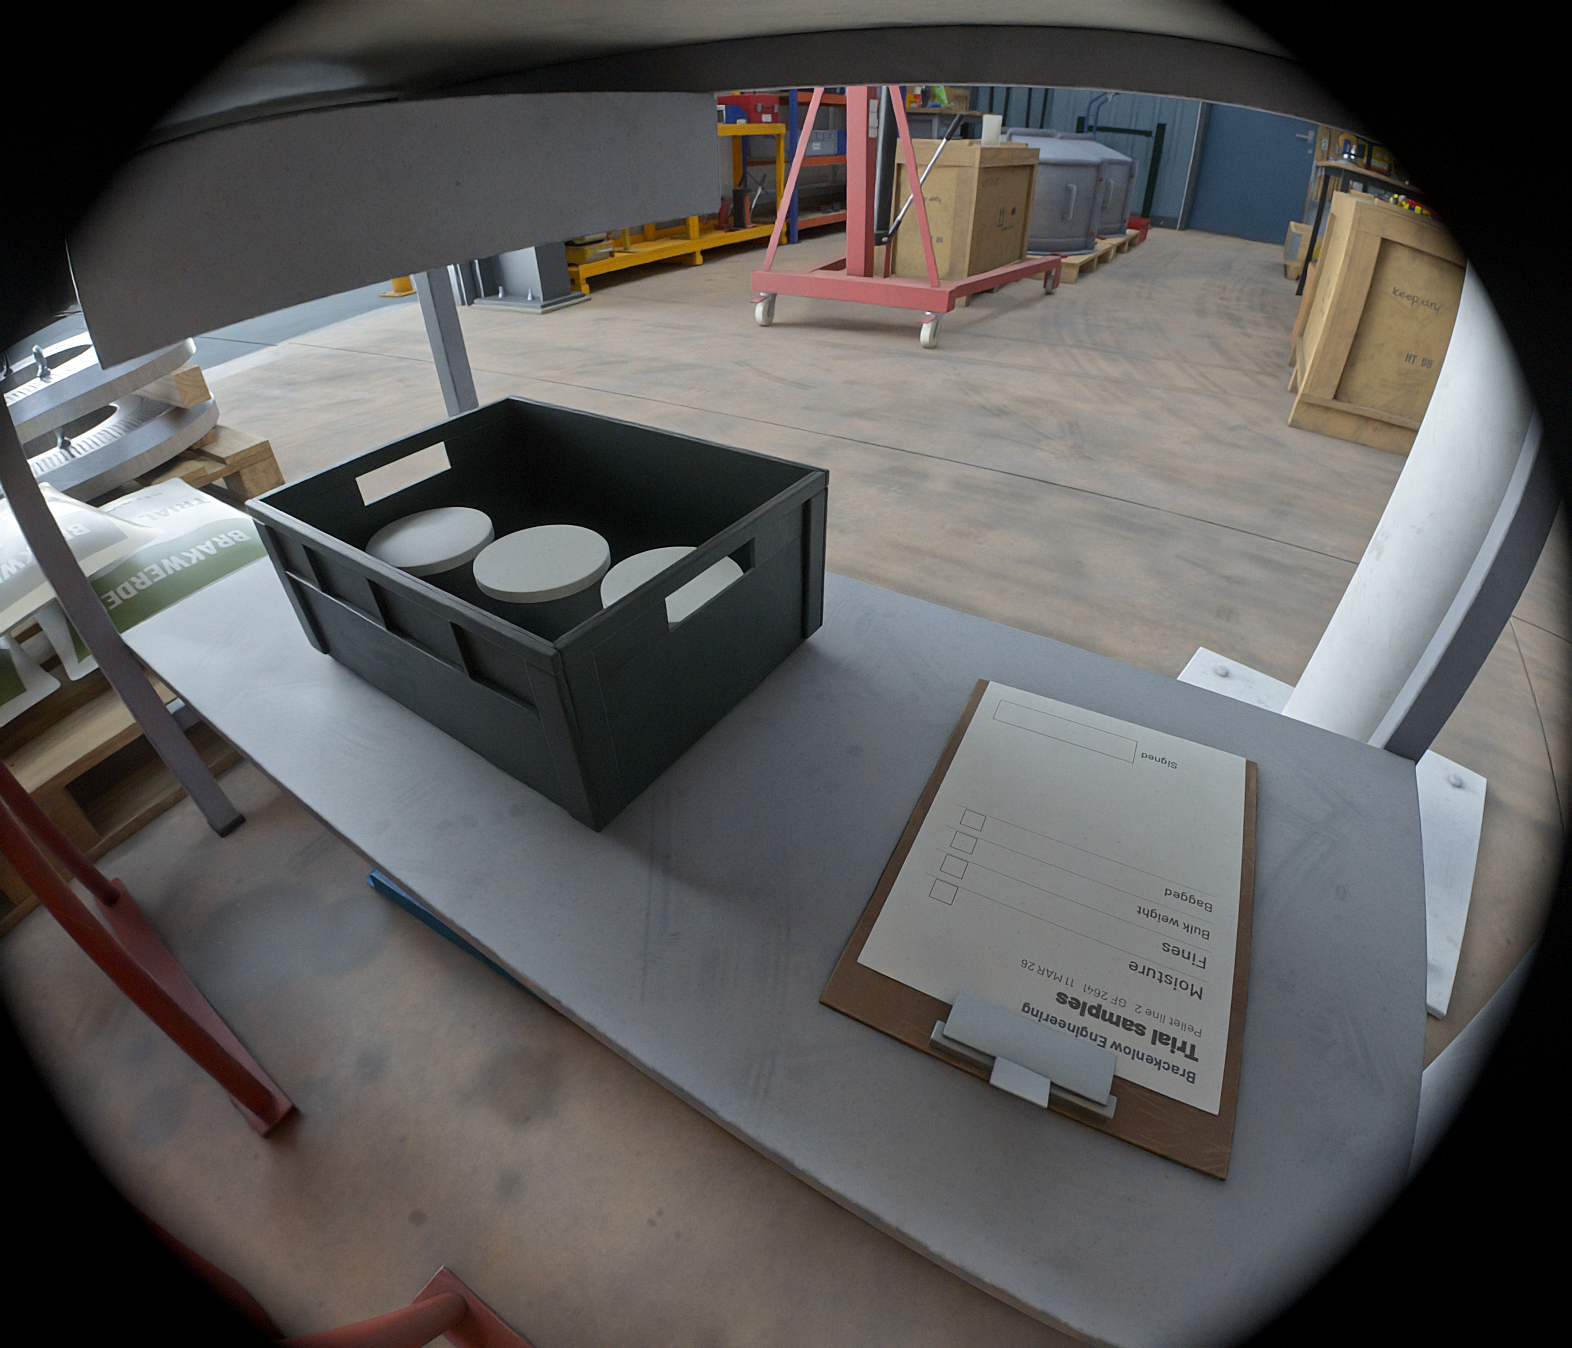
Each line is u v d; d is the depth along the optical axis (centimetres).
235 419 227.3
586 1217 55.8
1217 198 596.8
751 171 510.5
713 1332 49.2
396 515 68.6
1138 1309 27.7
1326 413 190.0
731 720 59.3
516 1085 64.6
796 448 183.4
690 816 51.5
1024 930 43.2
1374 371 176.3
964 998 38.9
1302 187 545.8
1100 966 41.0
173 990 69.5
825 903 45.7
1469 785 86.7
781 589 58.9
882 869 47.6
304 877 83.1
